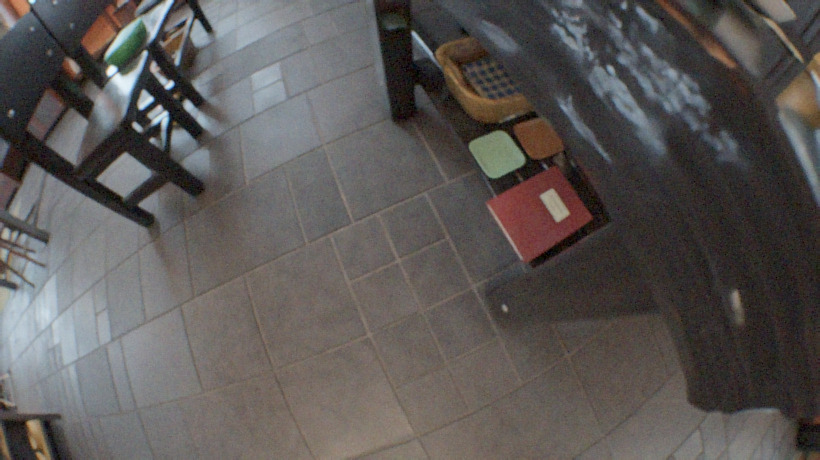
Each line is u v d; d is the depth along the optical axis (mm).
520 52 144
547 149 686
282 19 1222
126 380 620
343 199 845
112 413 555
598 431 591
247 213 835
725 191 64
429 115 939
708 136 64
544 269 349
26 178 1110
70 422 468
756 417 470
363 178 863
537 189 633
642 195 105
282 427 621
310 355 694
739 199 59
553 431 606
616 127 105
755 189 51
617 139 107
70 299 710
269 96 1006
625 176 113
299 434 616
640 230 114
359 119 941
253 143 928
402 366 685
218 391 646
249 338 706
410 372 680
